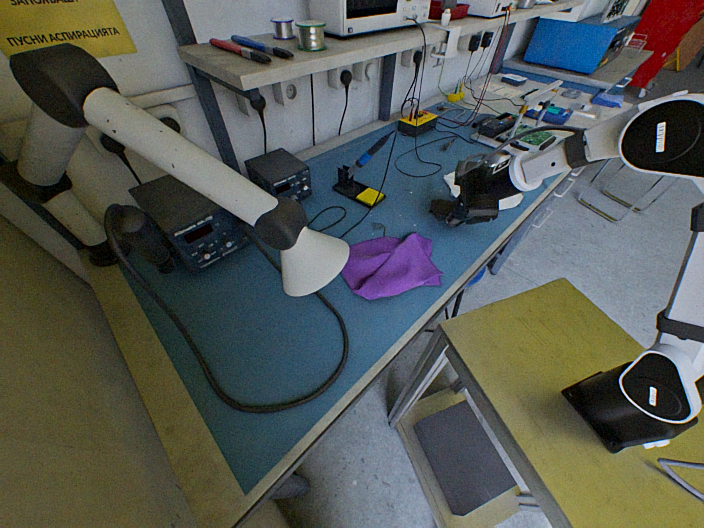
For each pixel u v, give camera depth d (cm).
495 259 175.1
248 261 63.1
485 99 134.9
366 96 108.4
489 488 84.5
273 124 87.5
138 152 32.2
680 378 28.5
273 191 69.6
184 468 38.1
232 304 55.4
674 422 30.3
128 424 46.8
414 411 107.4
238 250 63.9
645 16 344.7
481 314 52.1
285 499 101.1
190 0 58.6
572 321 51.3
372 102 112.5
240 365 47.4
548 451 37.9
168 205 54.6
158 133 31.3
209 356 48.3
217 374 46.3
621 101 131.6
